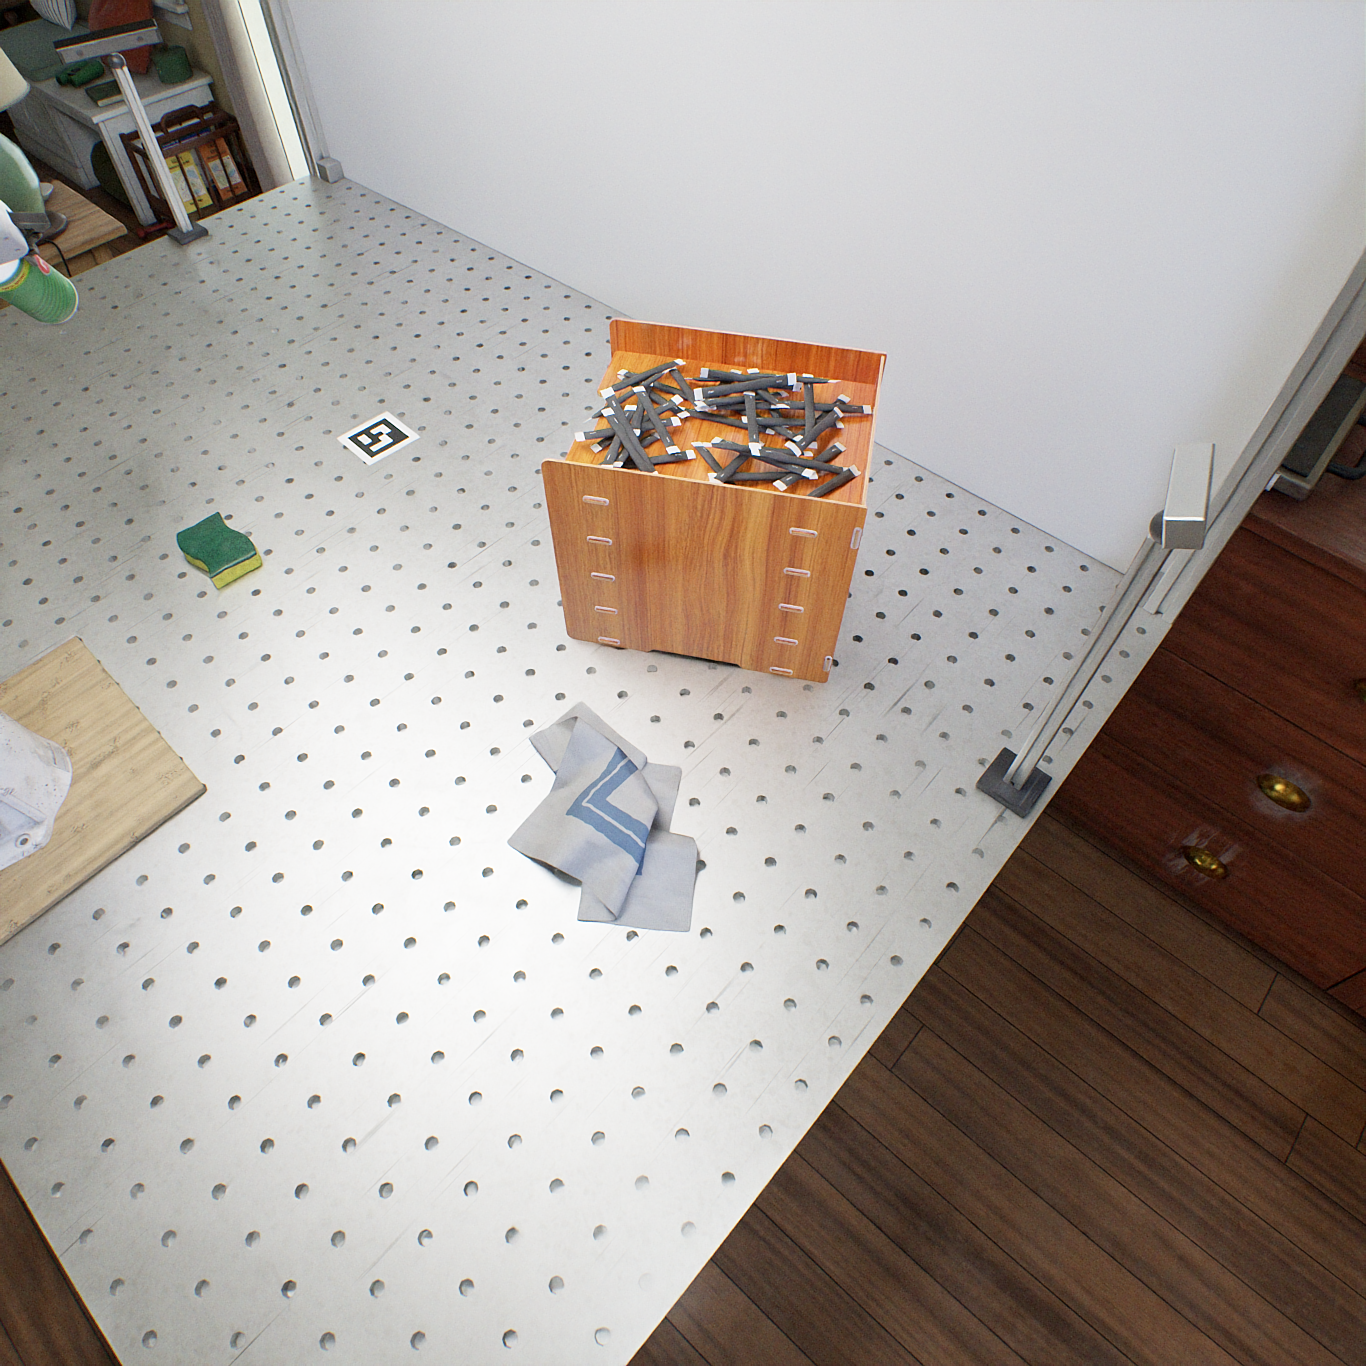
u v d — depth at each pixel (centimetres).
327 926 84.6
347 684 102.0
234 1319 65.3
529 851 88.5
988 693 101.1
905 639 105.9
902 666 103.4
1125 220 86.1
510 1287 67.0
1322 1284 131.5
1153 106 78.0
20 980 81.0
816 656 98.4
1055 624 107.3
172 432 130.2
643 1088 76.3
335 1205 70.3
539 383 136.5
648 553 91.1
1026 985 161.5
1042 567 113.0
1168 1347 127.3
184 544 112.2
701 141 115.4
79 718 97.8
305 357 141.4
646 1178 72.8
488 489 121.9
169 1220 69.3
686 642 101.6
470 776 94.7
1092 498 108.7
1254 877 146.9
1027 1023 157.3
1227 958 163.9
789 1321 130.6
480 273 156.6
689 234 127.2
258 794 93.3
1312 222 75.0
